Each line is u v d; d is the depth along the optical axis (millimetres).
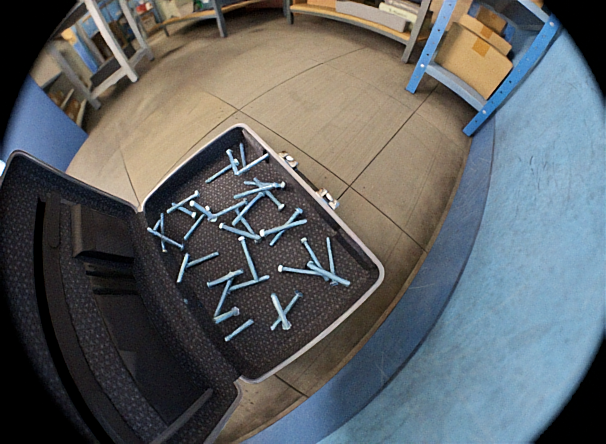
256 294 320
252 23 800
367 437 99
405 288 330
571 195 57
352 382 219
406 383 140
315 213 367
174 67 618
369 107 479
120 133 470
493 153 285
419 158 427
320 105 474
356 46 640
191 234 350
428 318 207
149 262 265
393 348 219
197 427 104
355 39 678
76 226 125
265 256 342
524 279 94
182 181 371
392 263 346
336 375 272
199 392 157
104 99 628
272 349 288
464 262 216
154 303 227
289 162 341
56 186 102
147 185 391
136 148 437
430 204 388
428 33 583
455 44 299
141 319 172
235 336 292
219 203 372
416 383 129
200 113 470
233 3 556
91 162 432
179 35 898
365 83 523
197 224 350
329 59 575
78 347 53
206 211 321
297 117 456
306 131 440
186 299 261
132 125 478
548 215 89
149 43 1023
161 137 445
